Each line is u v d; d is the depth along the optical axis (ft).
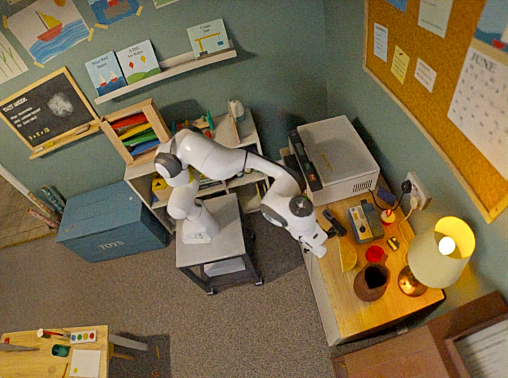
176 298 6.104
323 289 3.900
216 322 5.574
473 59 1.659
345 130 4.191
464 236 2.189
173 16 4.182
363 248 3.503
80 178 6.657
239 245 4.501
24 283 7.212
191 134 2.727
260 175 6.141
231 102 5.420
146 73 4.712
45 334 4.119
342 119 4.364
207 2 4.100
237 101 5.402
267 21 4.535
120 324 5.897
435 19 1.902
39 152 5.384
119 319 5.986
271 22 4.559
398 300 2.948
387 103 3.449
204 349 5.234
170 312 5.906
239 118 5.574
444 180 2.576
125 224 5.854
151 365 5.158
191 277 4.932
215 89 5.497
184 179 3.557
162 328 5.686
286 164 4.485
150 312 5.985
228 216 4.910
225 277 5.463
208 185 6.154
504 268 1.825
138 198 6.250
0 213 9.940
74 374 3.711
